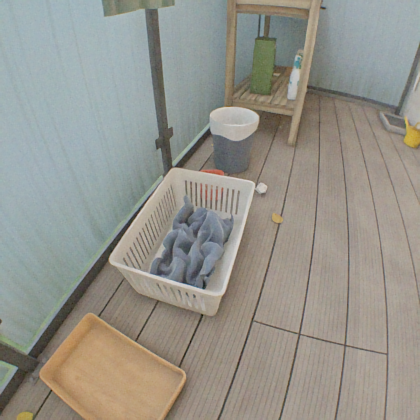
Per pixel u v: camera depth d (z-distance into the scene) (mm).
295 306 705
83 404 483
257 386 539
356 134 1583
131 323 666
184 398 519
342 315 671
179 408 500
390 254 830
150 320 676
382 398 477
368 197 1078
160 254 851
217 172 1116
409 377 503
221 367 579
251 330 655
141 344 621
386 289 723
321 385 528
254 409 497
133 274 613
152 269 713
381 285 736
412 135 1457
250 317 685
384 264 799
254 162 1277
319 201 1056
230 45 1147
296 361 582
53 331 613
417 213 994
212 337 642
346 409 473
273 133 1531
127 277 650
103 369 558
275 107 1303
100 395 506
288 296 731
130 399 506
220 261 831
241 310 702
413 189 1131
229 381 552
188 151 1270
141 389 528
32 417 438
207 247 752
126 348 606
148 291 686
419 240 873
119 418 469
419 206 1031
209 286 761
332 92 2115
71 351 580
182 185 929
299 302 714
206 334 648
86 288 738
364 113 1922
